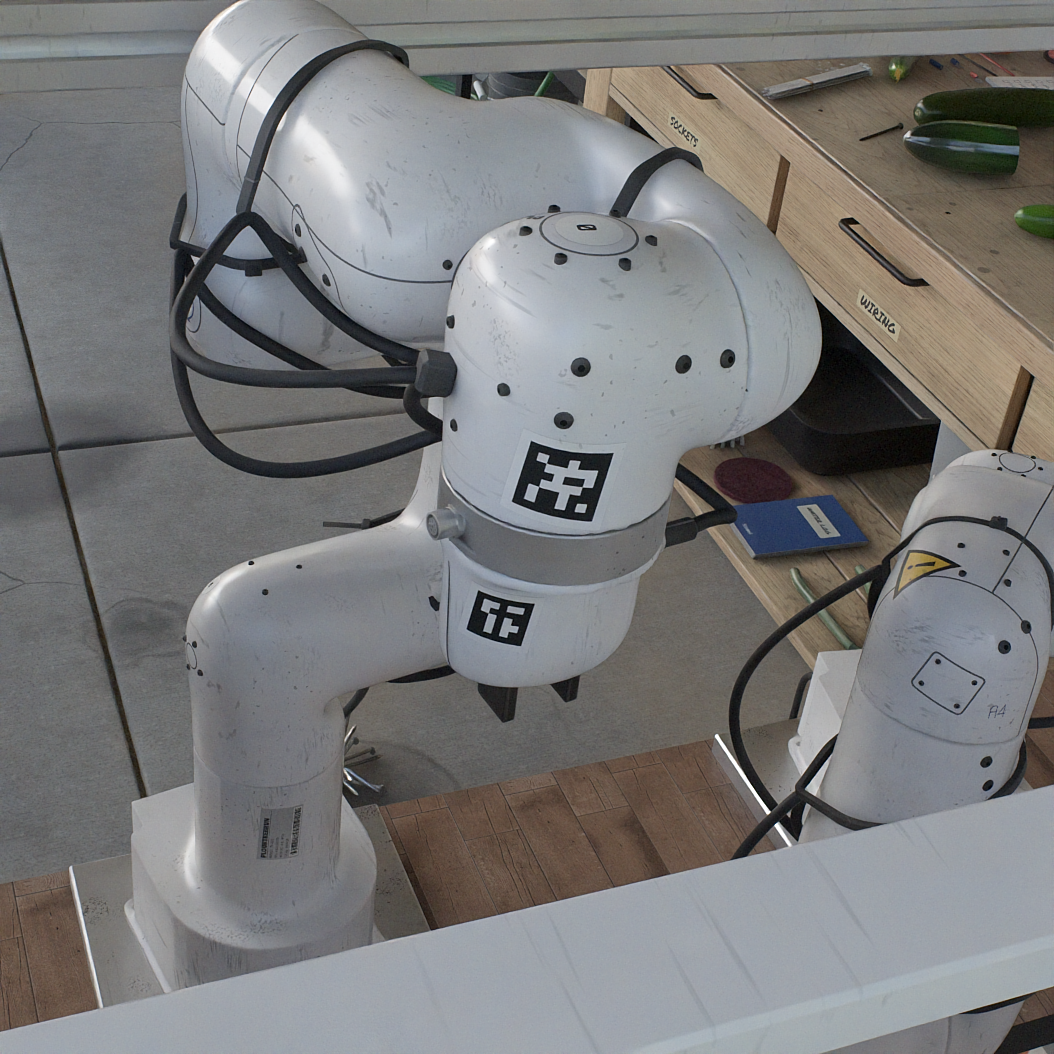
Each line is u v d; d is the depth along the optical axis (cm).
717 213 53.6
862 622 235.6
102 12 70.4
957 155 195.2
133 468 287.5
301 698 82.4
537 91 391.2
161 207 370.8
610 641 57.8
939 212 188.5
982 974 30.2
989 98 207.6
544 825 111.5
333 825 90.3
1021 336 167.8
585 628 56.3
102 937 98.0
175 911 90.6
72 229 357.7
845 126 207.3
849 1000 29.0
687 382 50.4
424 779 233.2
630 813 113.3
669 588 275.3
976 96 207.0
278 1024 27.2
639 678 255.8
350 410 310.0
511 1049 27.3
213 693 82.1
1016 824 32.9
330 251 56.3
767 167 221.1
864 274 202.6
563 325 48.0
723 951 29.5
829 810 75.9
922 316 192.4
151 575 264.0
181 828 95.6
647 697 252.4
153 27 71.6
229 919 90.4
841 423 279.1
